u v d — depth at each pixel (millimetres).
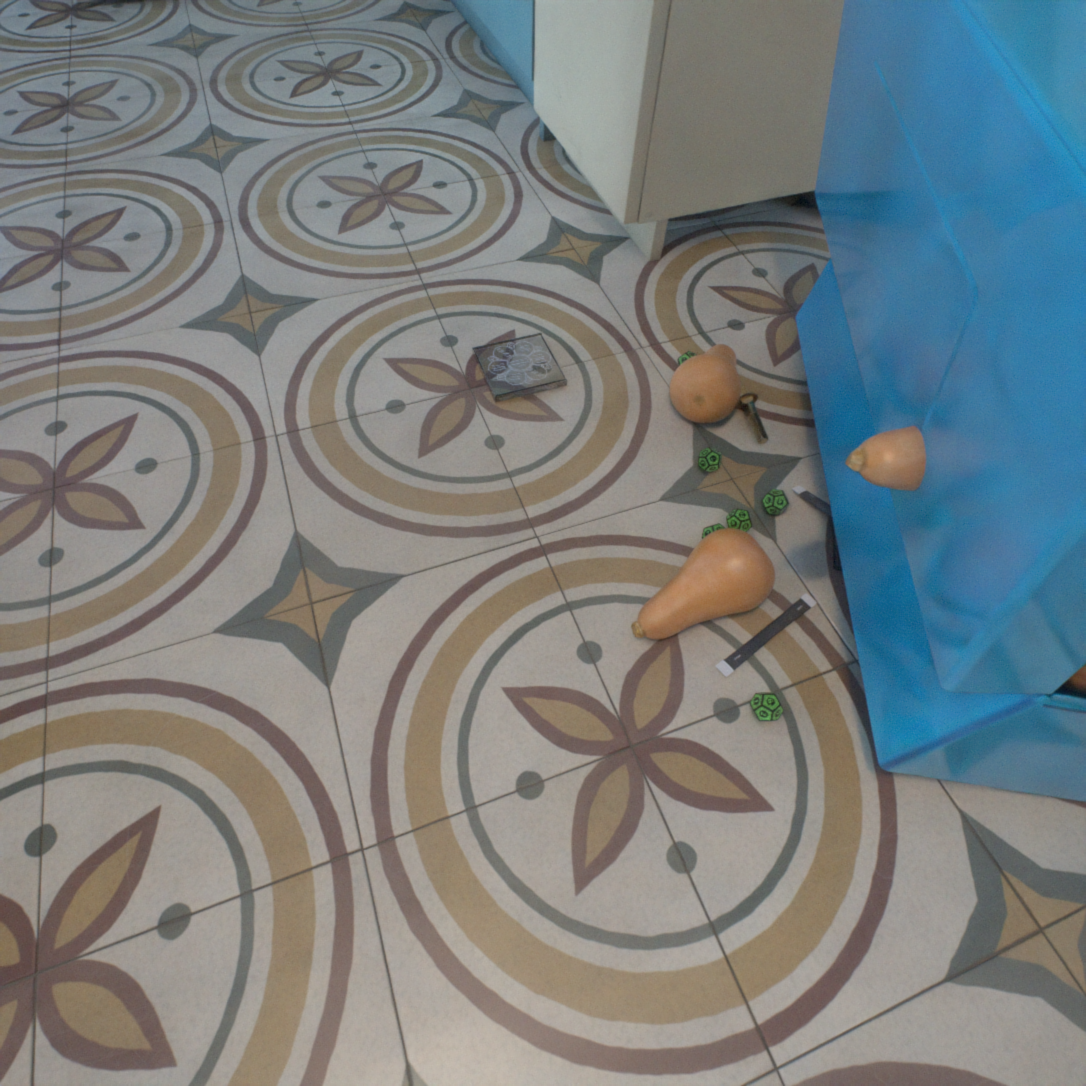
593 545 592
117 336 732
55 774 471
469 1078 382
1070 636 284
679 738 496
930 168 341
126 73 1095
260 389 691
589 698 512
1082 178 218
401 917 427
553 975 411
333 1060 386
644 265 831
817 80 710
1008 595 271
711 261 839
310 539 588
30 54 1127
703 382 631
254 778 473
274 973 408
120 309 758
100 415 665
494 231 864
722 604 517
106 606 546
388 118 1031
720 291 805
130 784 469
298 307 768
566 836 457
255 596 555
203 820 457
